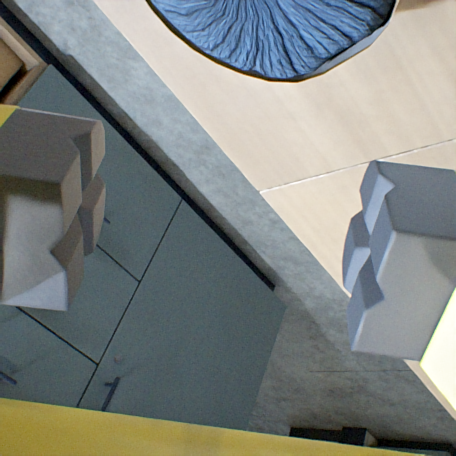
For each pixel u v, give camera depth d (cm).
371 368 249.8
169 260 175.8
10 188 5.8
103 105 175.2
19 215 6.0
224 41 21.6
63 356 144.5
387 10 20.6
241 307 196.3
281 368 279.7
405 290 6.2
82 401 146.3
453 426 267.8
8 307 136.1
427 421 272.7
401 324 6.5
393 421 285.2
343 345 242.1
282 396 306.6
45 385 139.7
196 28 21.7
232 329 191.3
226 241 206.7
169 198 180.0
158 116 171.1
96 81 168.1
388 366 243.5
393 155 32.2
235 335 191.8
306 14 19.7
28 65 157.4
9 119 6.6
